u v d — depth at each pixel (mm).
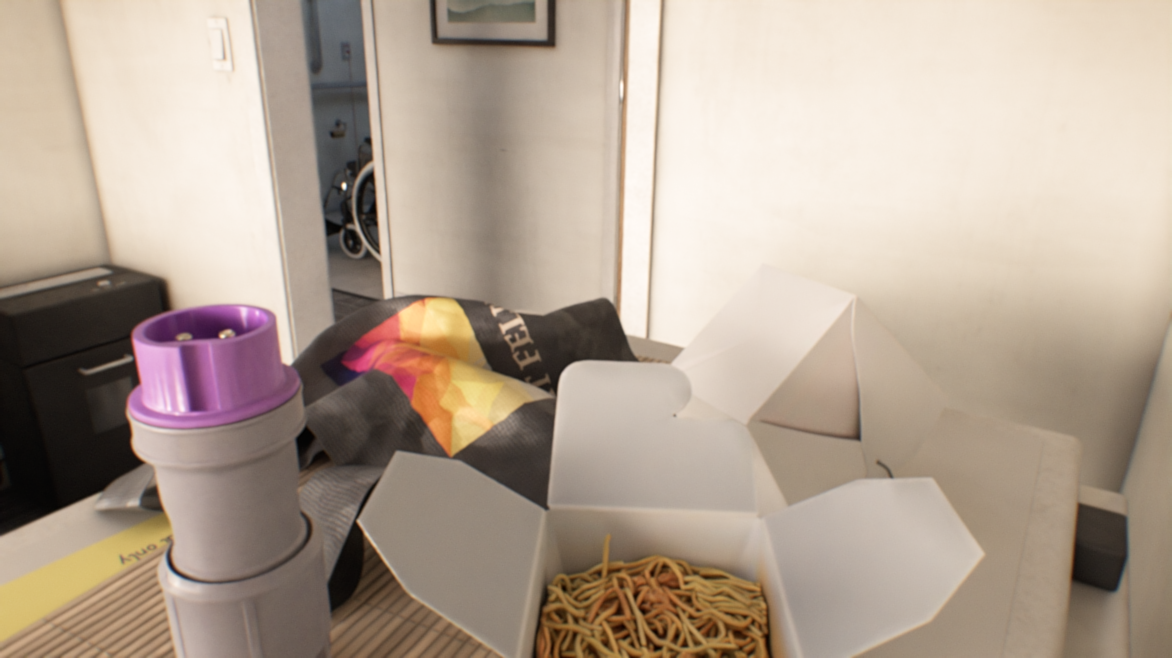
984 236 1087
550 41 2847
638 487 297
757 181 1237
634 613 266
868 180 1147
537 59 2925
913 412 423
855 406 405
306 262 1986
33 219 2186
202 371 265
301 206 1940
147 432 265
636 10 1251
